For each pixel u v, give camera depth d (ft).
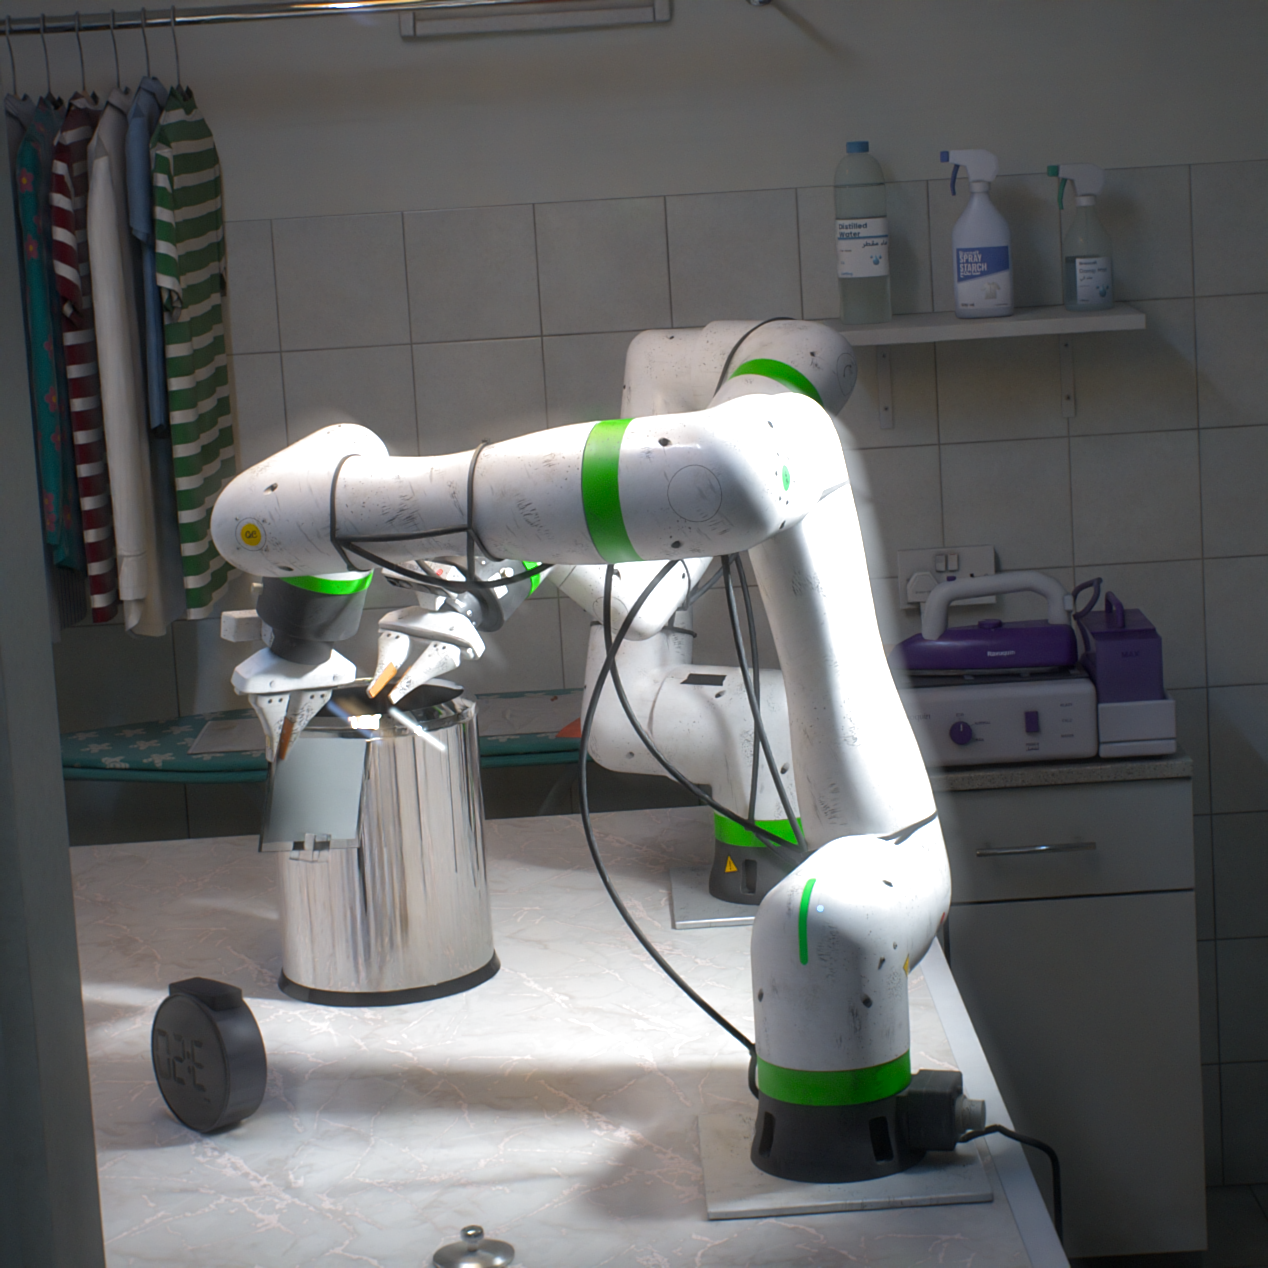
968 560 15.802
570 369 15.739
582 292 15.684
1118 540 15.896
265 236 15.626
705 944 11.342
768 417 8.924
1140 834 14.534
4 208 4.414
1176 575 15.925
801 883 8.832
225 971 11.362
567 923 11.723
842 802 9.321
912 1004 10.496
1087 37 15.529
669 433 8.766
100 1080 10.206
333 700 11.382
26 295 14.371
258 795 14.975
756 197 15.625
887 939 8.827
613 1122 9.515
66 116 14.440
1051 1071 14.695
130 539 14.118
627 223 15.637
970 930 14.592
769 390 11.586
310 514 9.136
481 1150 9.339
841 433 15.801
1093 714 14.450
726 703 11.718
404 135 15.561
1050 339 15.744
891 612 15.937
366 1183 9.121
